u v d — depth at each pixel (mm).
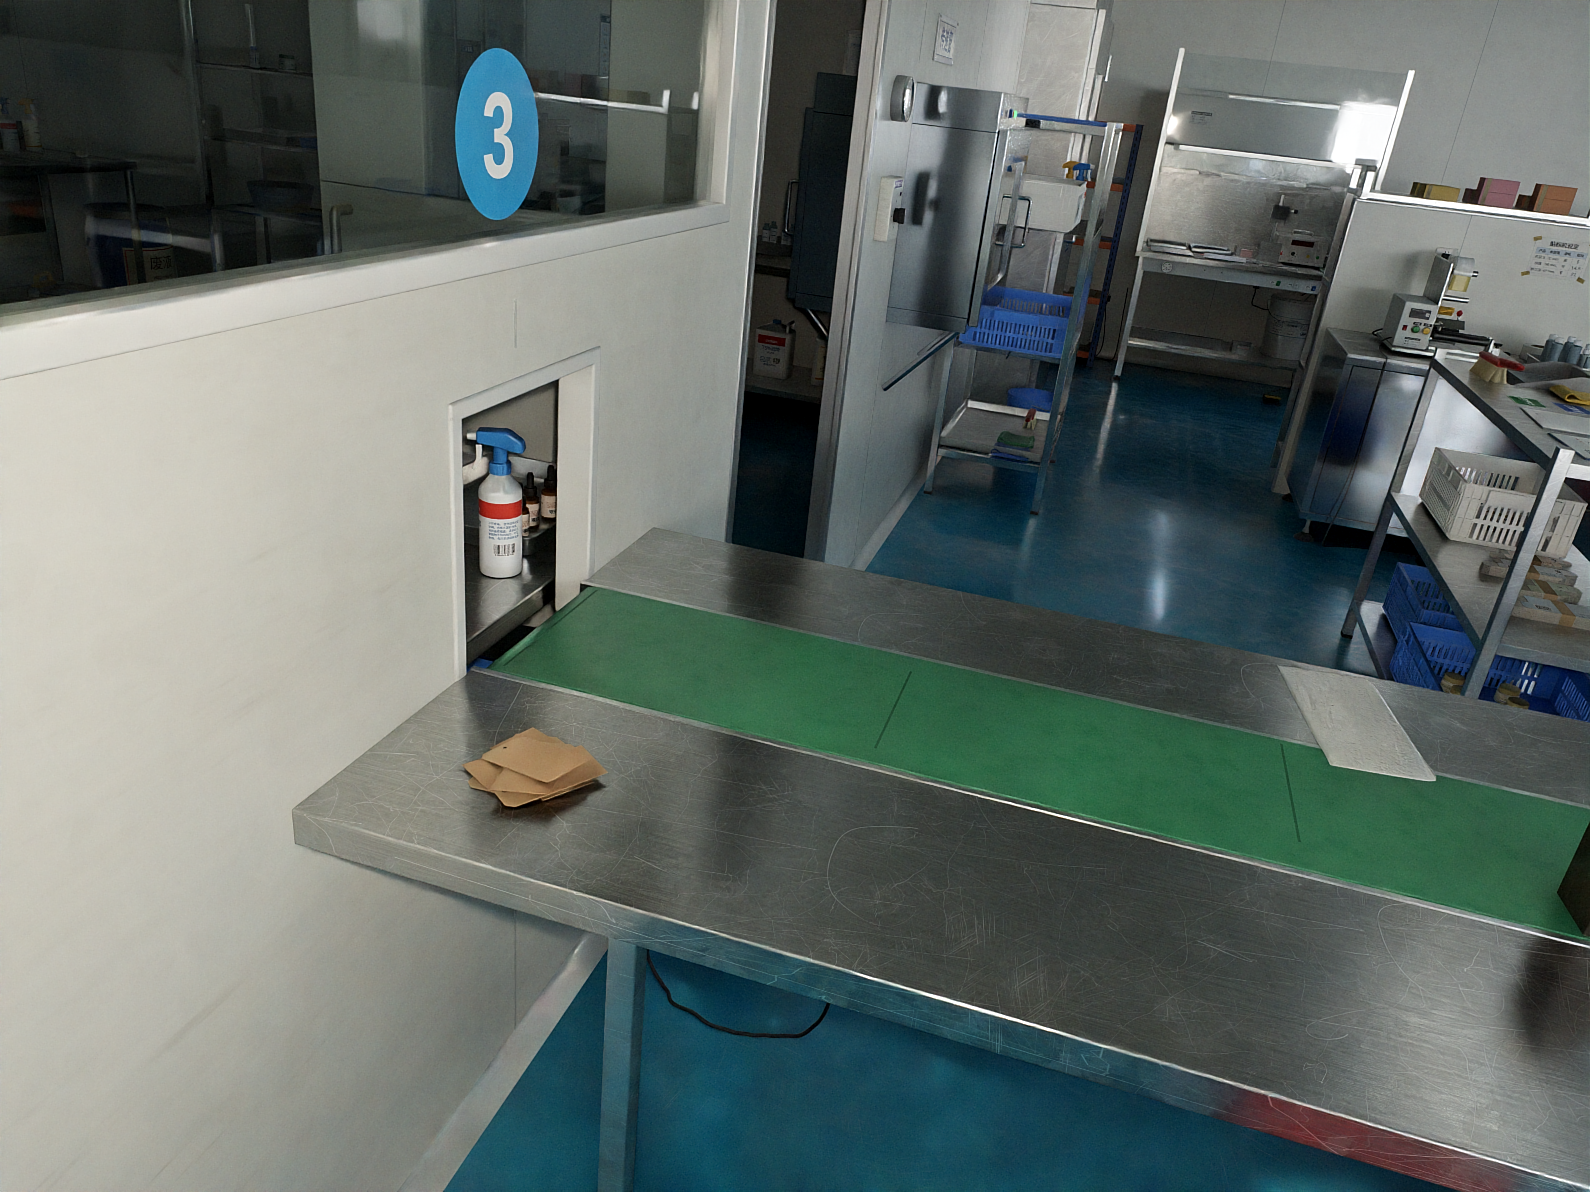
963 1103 1885
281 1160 1299
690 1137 1771
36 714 856
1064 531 4527
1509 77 6691
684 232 1871
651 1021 1978
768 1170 1731
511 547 1780
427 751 1300
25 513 812
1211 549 4510
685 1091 1850
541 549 1917
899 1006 1043
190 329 914
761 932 1081
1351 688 1699
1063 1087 1938
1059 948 1103
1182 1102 992
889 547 4170
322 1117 1364
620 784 1279
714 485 2295
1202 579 4199
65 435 830
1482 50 6680
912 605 1813
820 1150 1773
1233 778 1424
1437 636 3217
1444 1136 940
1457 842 1343
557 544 1771
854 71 5362
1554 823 1404
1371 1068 1001
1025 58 5368
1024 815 1305
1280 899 1210
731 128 1960
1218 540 4618
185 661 992
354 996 1377
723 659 1575
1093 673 1657
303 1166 1346
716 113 1951
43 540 831
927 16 3270
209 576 999
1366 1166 1852
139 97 6087
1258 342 7606
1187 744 1490
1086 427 6083
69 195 5812
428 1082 1617
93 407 848
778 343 5543
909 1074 1929
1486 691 3197
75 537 857
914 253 3499
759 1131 1794
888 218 3160
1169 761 1446
